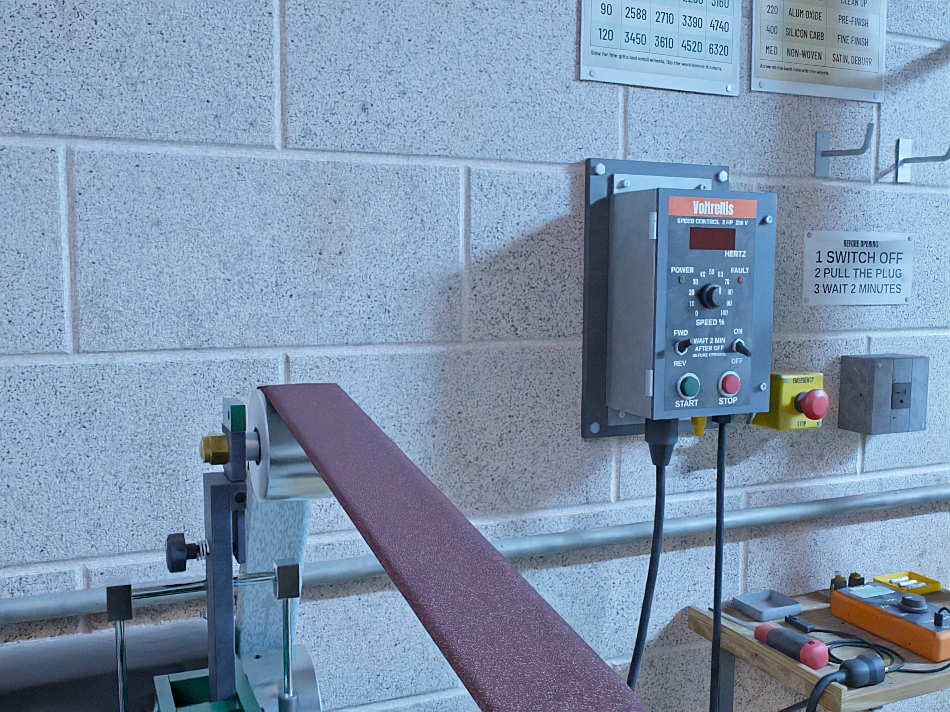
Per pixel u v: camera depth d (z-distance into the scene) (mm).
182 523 944
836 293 1260
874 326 1298
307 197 963
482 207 1042
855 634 1143
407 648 1058
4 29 837
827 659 1035
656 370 1010
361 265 993
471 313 1049
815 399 1149
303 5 942
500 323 1065
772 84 1183
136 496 923
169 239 912
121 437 912
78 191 875
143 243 903
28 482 882
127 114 886
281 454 579
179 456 936
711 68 1143
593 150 1092
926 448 1363
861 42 1235
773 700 1291
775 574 1268
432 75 1004
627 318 1054
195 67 906
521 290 1072
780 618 1193
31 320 870
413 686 1066
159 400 924
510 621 338
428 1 994
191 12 900
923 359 1257
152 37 888
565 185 1082
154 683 620
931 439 1365
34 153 857
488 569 377
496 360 1068
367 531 403
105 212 886
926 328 1341
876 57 1248
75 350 890
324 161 966
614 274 1076
